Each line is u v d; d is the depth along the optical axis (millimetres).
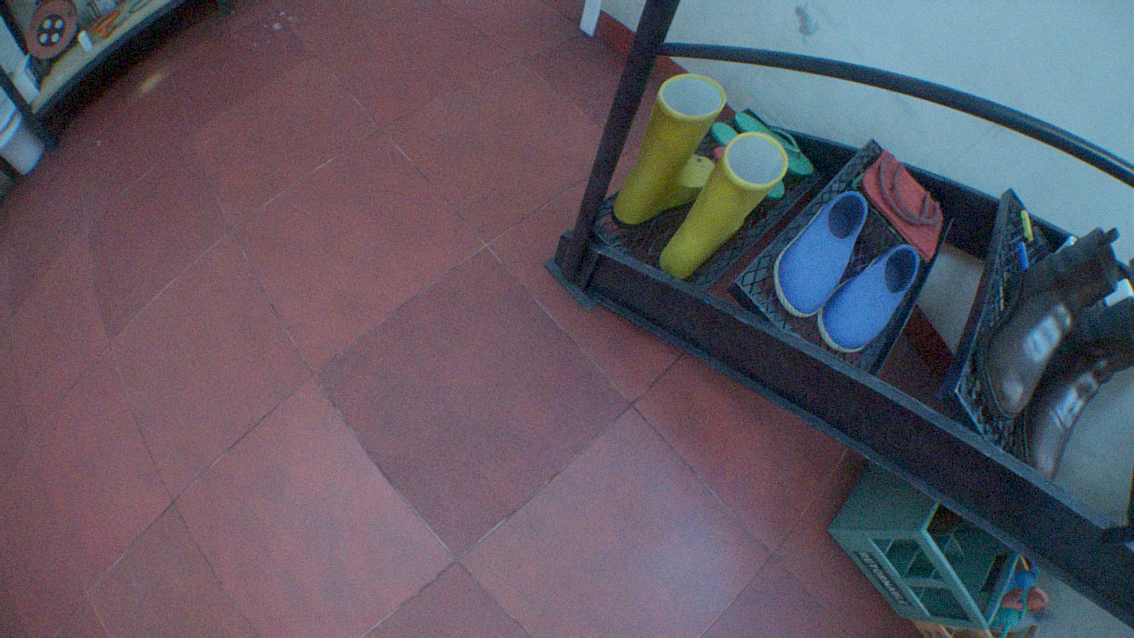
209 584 627
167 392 731
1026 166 584
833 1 704
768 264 640
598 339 947
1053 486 319
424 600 720
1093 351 350
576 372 916
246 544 678
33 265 697
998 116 205
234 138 956
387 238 939
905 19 613
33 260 701
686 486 877
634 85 459
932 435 463
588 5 1190
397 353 864
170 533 637
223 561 653
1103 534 243
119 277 773
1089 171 461
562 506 825
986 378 397
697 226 653
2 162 642
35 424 586
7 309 629
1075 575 312
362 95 1061
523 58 1196
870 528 757
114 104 921
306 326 845
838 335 583
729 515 870
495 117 1098
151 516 635
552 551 794
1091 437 672
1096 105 380
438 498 790
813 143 947
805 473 927
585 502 835
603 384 917
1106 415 613
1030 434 382
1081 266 338
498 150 1063
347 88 1063
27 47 554
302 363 820
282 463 749
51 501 545
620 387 922
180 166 901
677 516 854
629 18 1137
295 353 823
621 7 1126
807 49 834
